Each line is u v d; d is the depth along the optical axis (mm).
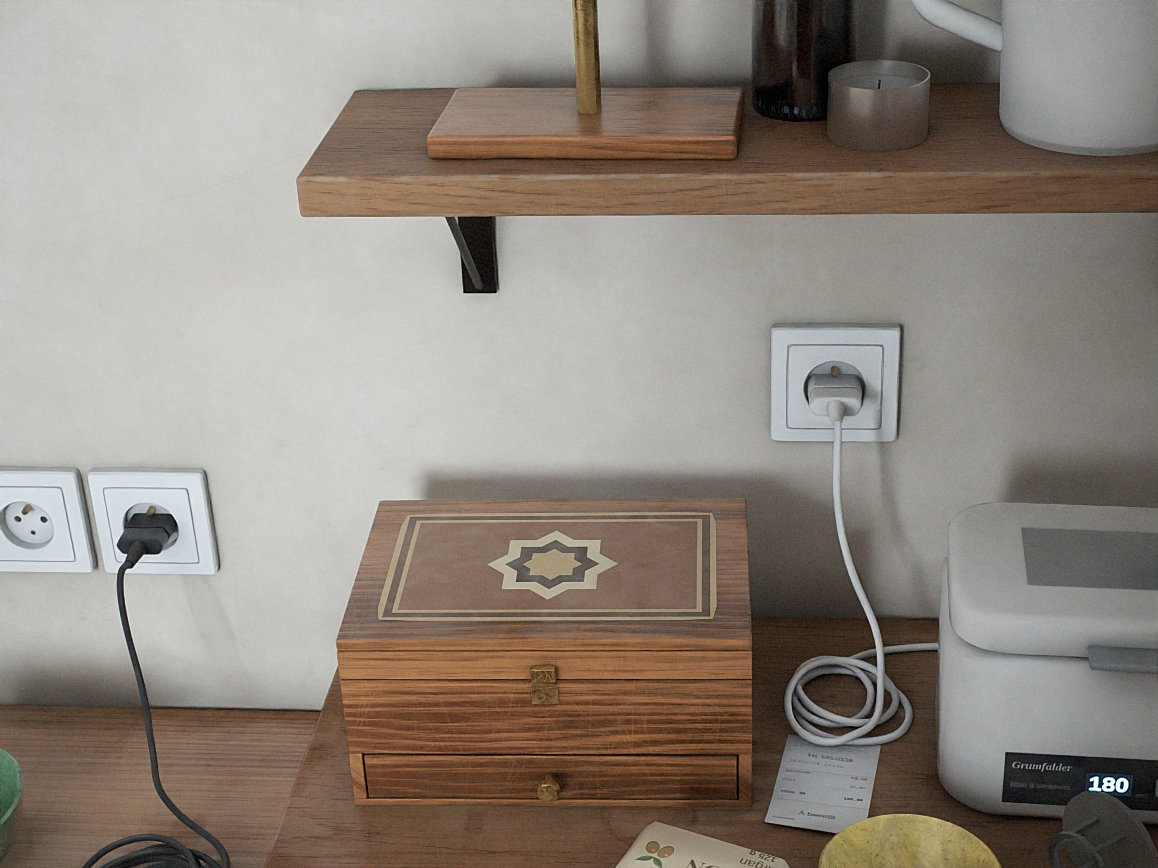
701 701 1086
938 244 1169
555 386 1240
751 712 1088
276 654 1363
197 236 1215
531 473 1273
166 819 1274
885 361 1199
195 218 1209
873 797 1123
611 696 1088
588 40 1027
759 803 1122
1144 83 971
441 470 1278
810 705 1187
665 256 1190
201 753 1338
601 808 1124
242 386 1263
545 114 1049
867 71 1046
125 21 1152
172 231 1215
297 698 1379
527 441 1262
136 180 1200
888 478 1249
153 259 1225
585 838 1100
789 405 1219
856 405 1182
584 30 1025
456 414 1257
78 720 1380
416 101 1127
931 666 1240
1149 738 1055
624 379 1233
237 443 1284
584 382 1237
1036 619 1035
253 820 1269
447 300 1219
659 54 1130
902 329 1198
